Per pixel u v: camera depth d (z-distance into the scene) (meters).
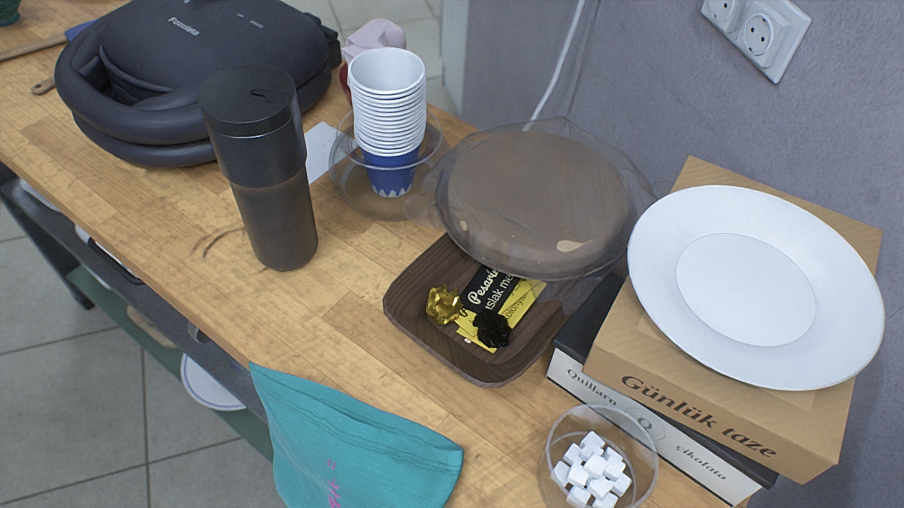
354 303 0.665
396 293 0.621
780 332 0.505
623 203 0.658
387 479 0.546
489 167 0.681
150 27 0.769
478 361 0.607
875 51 0.589
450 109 2.269
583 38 1.107
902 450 0.660
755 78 0.742
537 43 1.291
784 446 0.461
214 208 0.741
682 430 0.516
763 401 0.472
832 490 0.771
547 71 1.276
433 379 0.613
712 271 0.542
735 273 0.541
